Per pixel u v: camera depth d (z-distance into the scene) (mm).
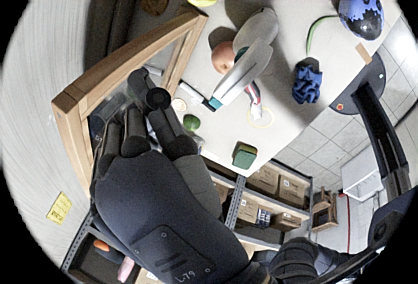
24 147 275
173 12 443
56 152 436
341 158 1721
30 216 317
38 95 283
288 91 497
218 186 1548
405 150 995
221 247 85
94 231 880
